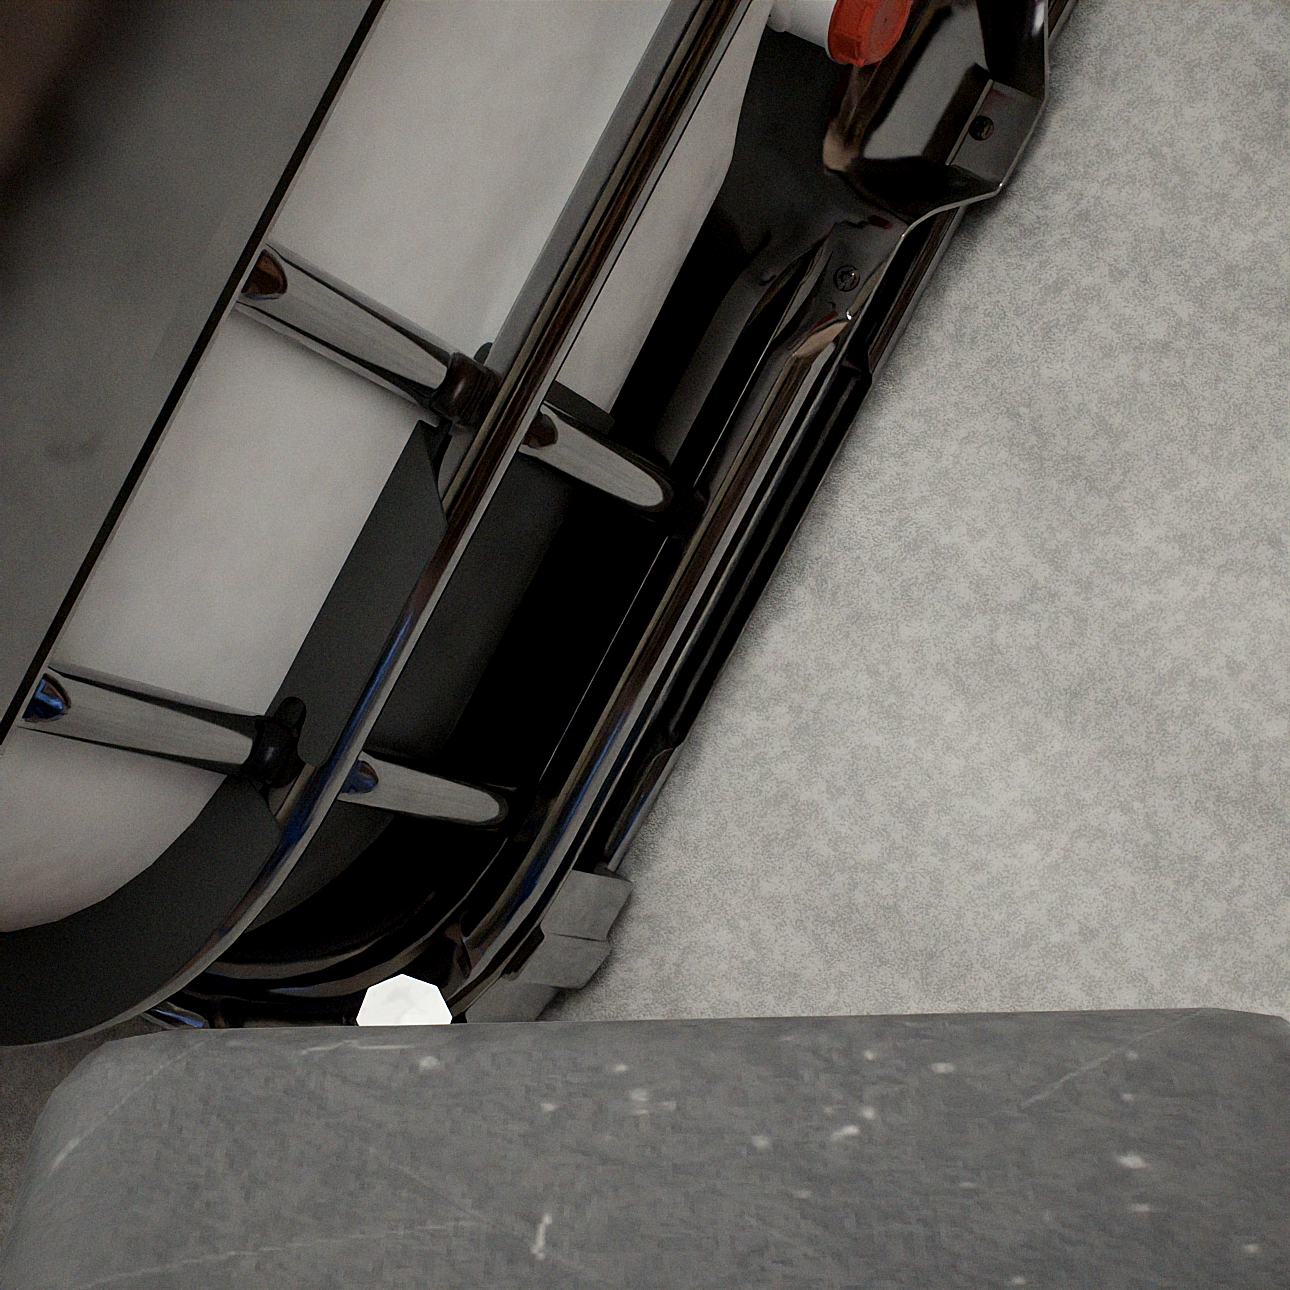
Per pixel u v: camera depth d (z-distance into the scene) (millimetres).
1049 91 1306
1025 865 1260
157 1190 65
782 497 1314
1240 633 1241
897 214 1227
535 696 1219
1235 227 1267
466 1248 63
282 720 1020
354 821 1124
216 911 1021
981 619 1283
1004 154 1287
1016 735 1270
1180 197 1277
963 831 1272
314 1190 65
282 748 1017
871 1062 68
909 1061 68
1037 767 1264
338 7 812
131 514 902
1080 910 1248
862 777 1292
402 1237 63
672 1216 64
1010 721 1272
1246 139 1270
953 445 1299
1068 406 1282
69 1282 63
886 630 1298
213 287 823
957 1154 65
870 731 1294
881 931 1279
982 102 1293
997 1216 64
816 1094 67
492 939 1219
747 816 1309
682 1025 70
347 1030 70
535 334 1011
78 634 908
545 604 1249
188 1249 63
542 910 1234
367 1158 66
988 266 1305
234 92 787
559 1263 63
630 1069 68
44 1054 1424
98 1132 67
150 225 783
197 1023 1258
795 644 1313
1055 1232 63
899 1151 66
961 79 1281
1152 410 1268
